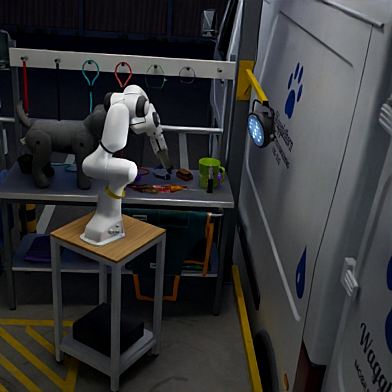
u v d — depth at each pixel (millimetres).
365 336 1840
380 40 1974
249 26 3160
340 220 2075
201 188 3346
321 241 2232
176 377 3043
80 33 14792
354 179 2017
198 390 2969
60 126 3109
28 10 14596
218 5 14784
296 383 2437
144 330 3144
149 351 3214
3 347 3155
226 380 3050
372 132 1968
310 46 2865
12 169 3394
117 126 2590
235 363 3176
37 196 3121
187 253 3248
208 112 7302
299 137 2803
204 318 3525
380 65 1947
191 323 3471
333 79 2436
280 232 2970
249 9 3121
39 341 3221
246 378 3075
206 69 3278
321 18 2711
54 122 3126
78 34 14858
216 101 6651
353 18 2276
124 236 2745
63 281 3774
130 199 3158
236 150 3476
